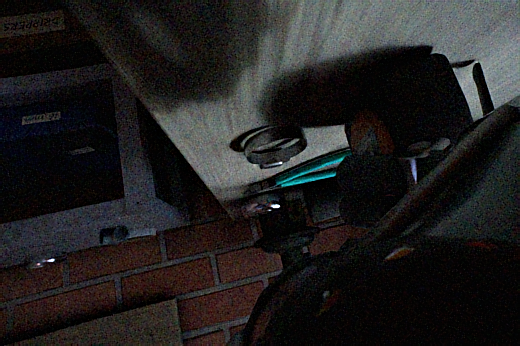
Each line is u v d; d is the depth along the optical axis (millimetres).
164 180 726
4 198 704
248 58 100
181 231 693
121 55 85
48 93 481
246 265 676
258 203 365
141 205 418
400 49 117
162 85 103
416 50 121
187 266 671
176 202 697
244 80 113
